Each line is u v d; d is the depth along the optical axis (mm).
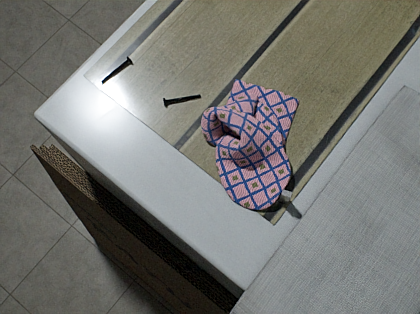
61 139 568
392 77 591
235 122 522
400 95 562
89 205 852
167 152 559
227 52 598
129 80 585
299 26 610
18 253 1355
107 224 886
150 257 827
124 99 578
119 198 746
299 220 531
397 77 591
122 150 560
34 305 1313
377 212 531
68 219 1385
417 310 502
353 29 609
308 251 516
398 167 547
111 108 576
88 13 1594
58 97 580
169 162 556
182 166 554
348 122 570
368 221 528
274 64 593
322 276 509
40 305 1313
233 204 541
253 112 556
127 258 1131
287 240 523
